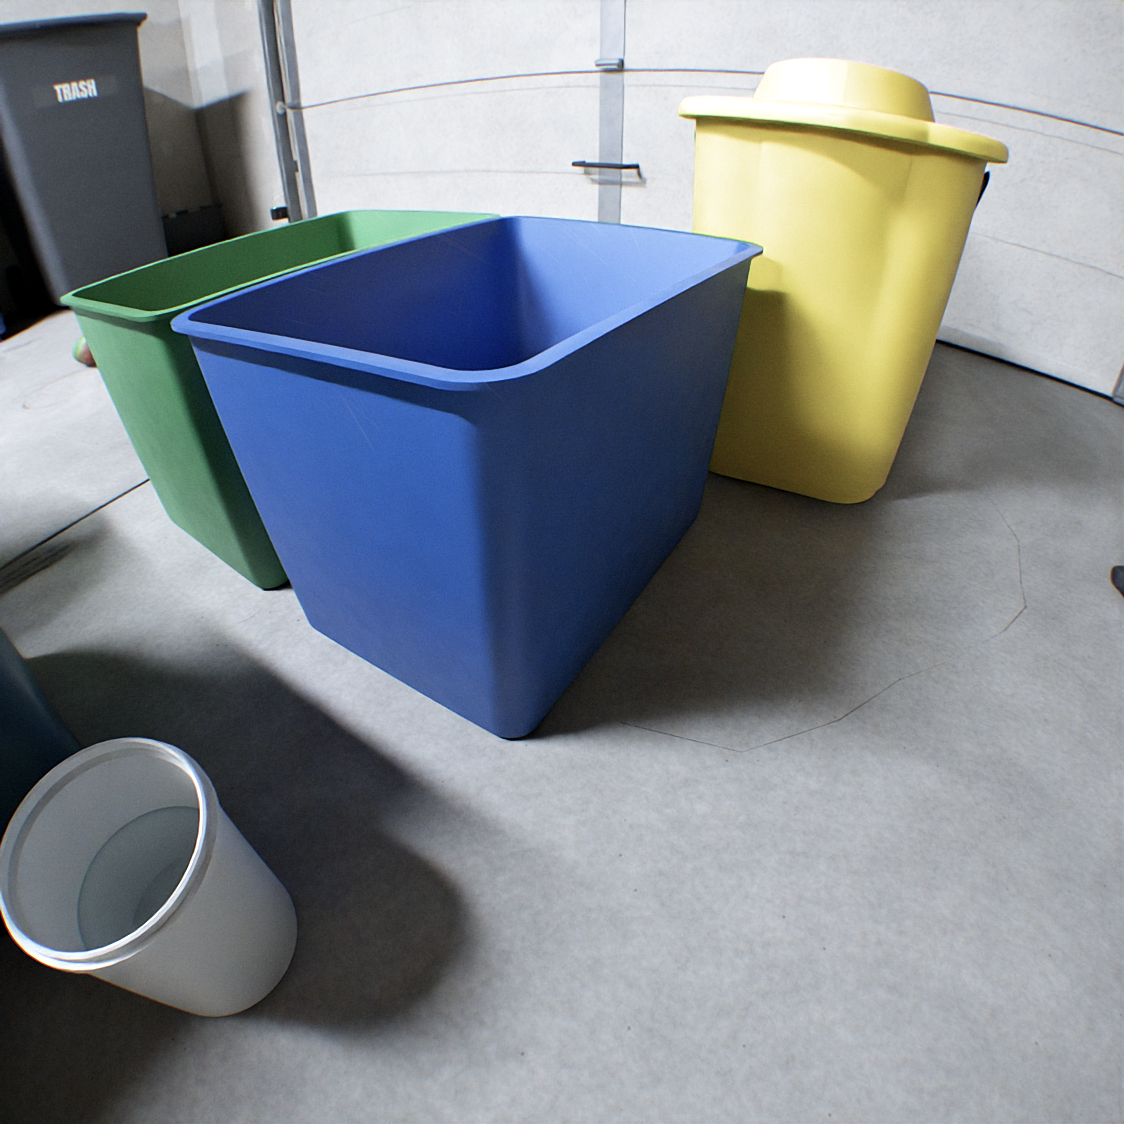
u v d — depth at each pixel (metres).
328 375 0.296
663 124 1.281
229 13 1.787
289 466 0.378
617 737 0.455
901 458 0.791
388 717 0.469
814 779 0.418
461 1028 0.292
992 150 0.398
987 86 0.855
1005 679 0.479
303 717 0.467
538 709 0.443
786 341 0.591
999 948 0.302
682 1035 0.287
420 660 0.442
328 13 1.540
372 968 0.318
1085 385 1.049
